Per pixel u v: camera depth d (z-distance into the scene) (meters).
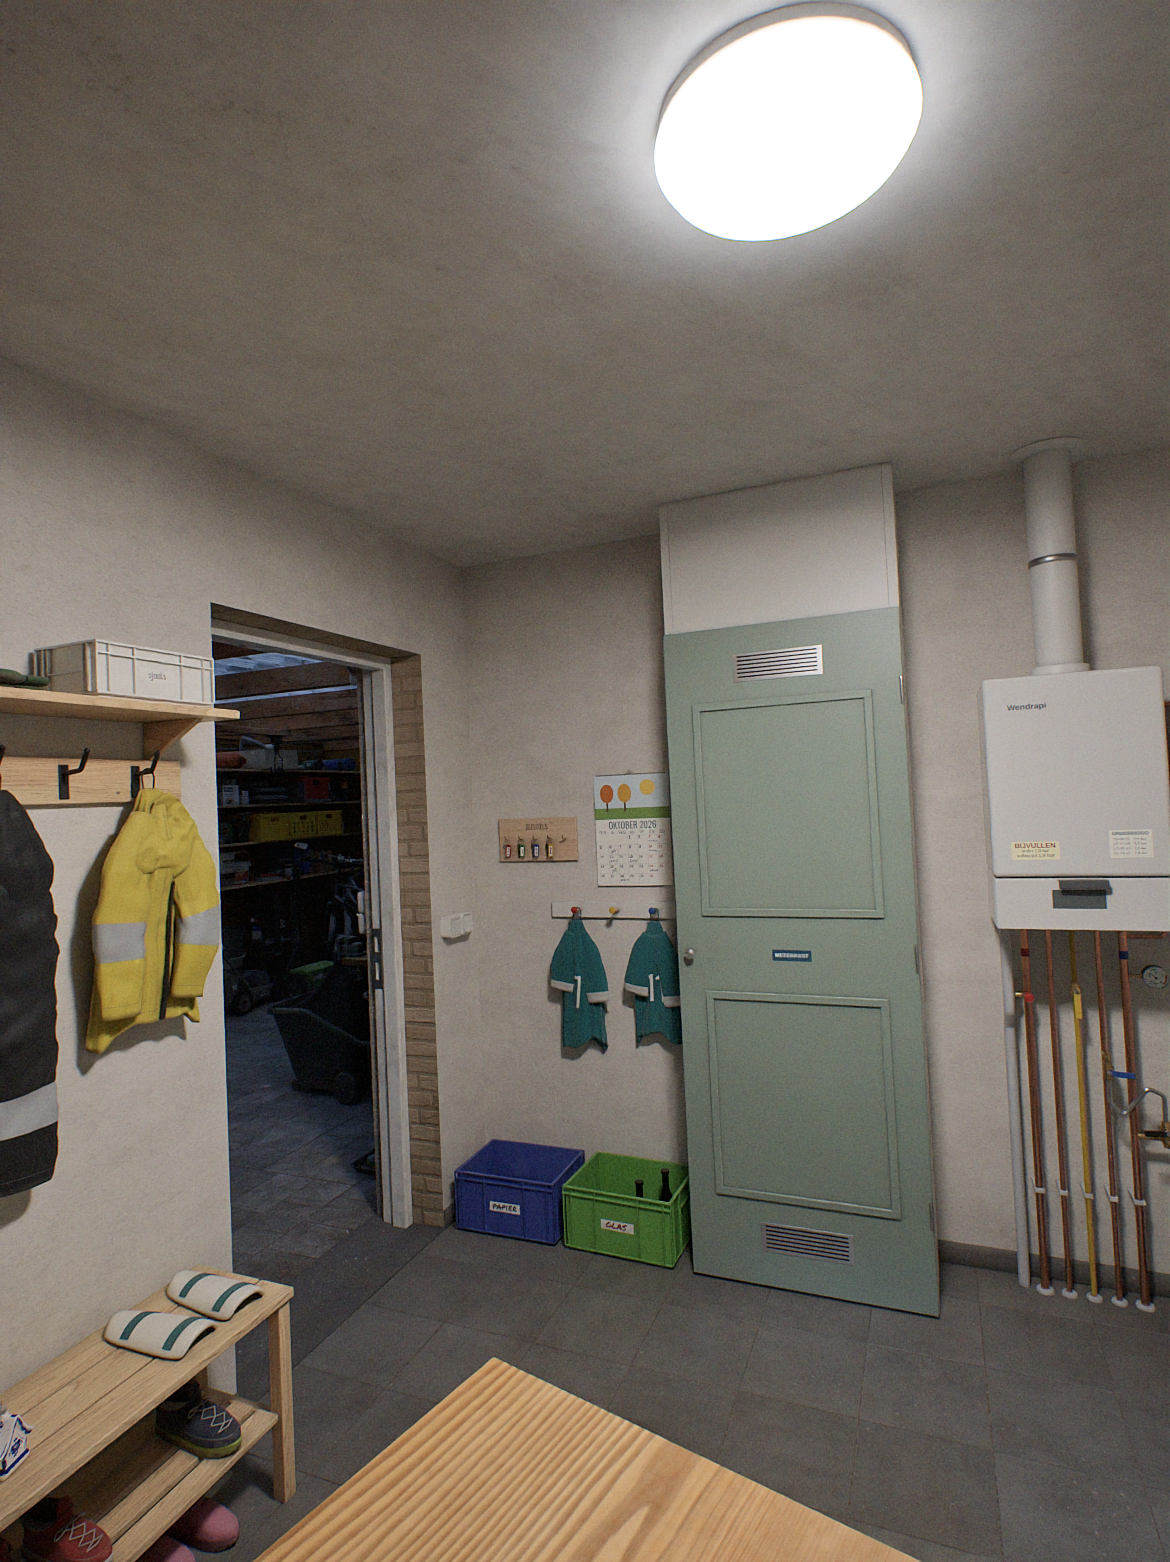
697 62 1.097
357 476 2.450
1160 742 2.223
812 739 2.571
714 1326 2.442
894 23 1.068
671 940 3.085
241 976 6.447
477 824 3.407
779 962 2.604
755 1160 2.628
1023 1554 1.681
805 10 1.032
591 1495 0.938
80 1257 1.793
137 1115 1.937
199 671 1.925
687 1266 2.758
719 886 2.679
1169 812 2.216
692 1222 2.705
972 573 2.704
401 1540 0.892
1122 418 2.291
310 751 8.478
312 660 4.031
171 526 2.113
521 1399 1.094
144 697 1.782
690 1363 2.288
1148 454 2.520
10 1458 1.413
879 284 1.625
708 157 1.184
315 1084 4.547
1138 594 2.527
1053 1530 1.731
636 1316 2.505
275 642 2.620
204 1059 2.120
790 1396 2.147
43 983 1.664
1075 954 2.513
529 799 3.317
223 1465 1.750
